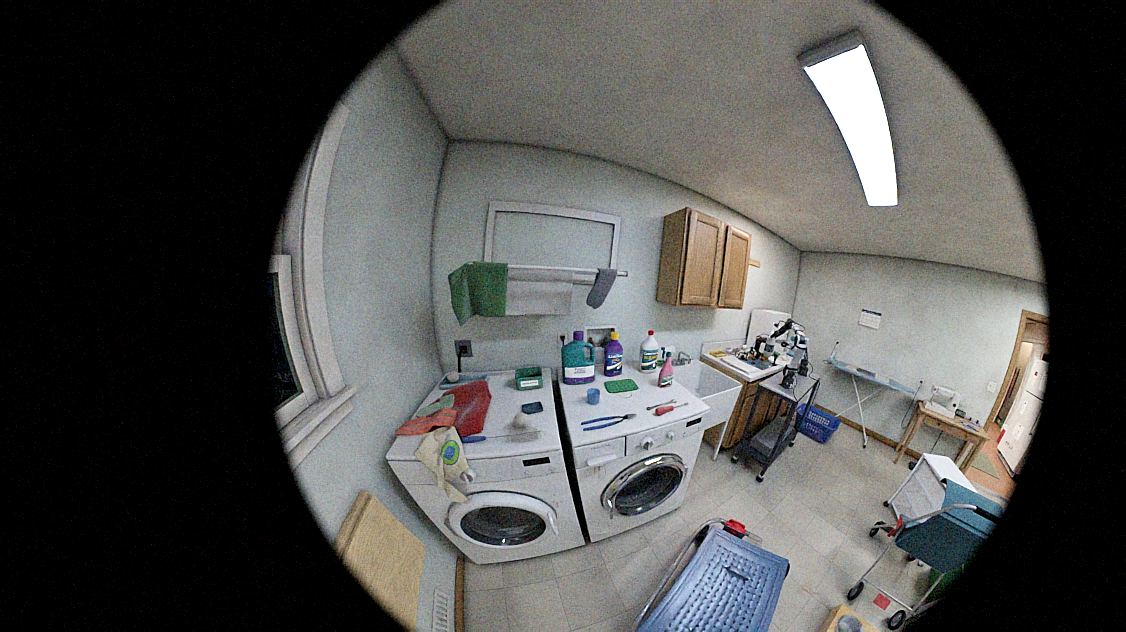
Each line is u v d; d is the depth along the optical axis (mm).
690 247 1315
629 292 1526
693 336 1962
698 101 594
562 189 1096
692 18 220
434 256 796
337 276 199
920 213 684
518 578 525
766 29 204
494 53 245
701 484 1430
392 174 326
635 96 592
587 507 760
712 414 1419
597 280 966
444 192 722
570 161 1058
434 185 645
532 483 594
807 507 1088
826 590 443
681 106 640
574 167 1084
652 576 705
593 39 295
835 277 2338
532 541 597
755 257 2181
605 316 1477
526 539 594
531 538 603
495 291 732
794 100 450
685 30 266
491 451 507
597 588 596
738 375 1643
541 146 929
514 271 907
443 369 950
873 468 1285
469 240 894
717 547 788
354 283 275
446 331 930
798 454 1712
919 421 1103
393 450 317
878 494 976
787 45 234
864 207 998
